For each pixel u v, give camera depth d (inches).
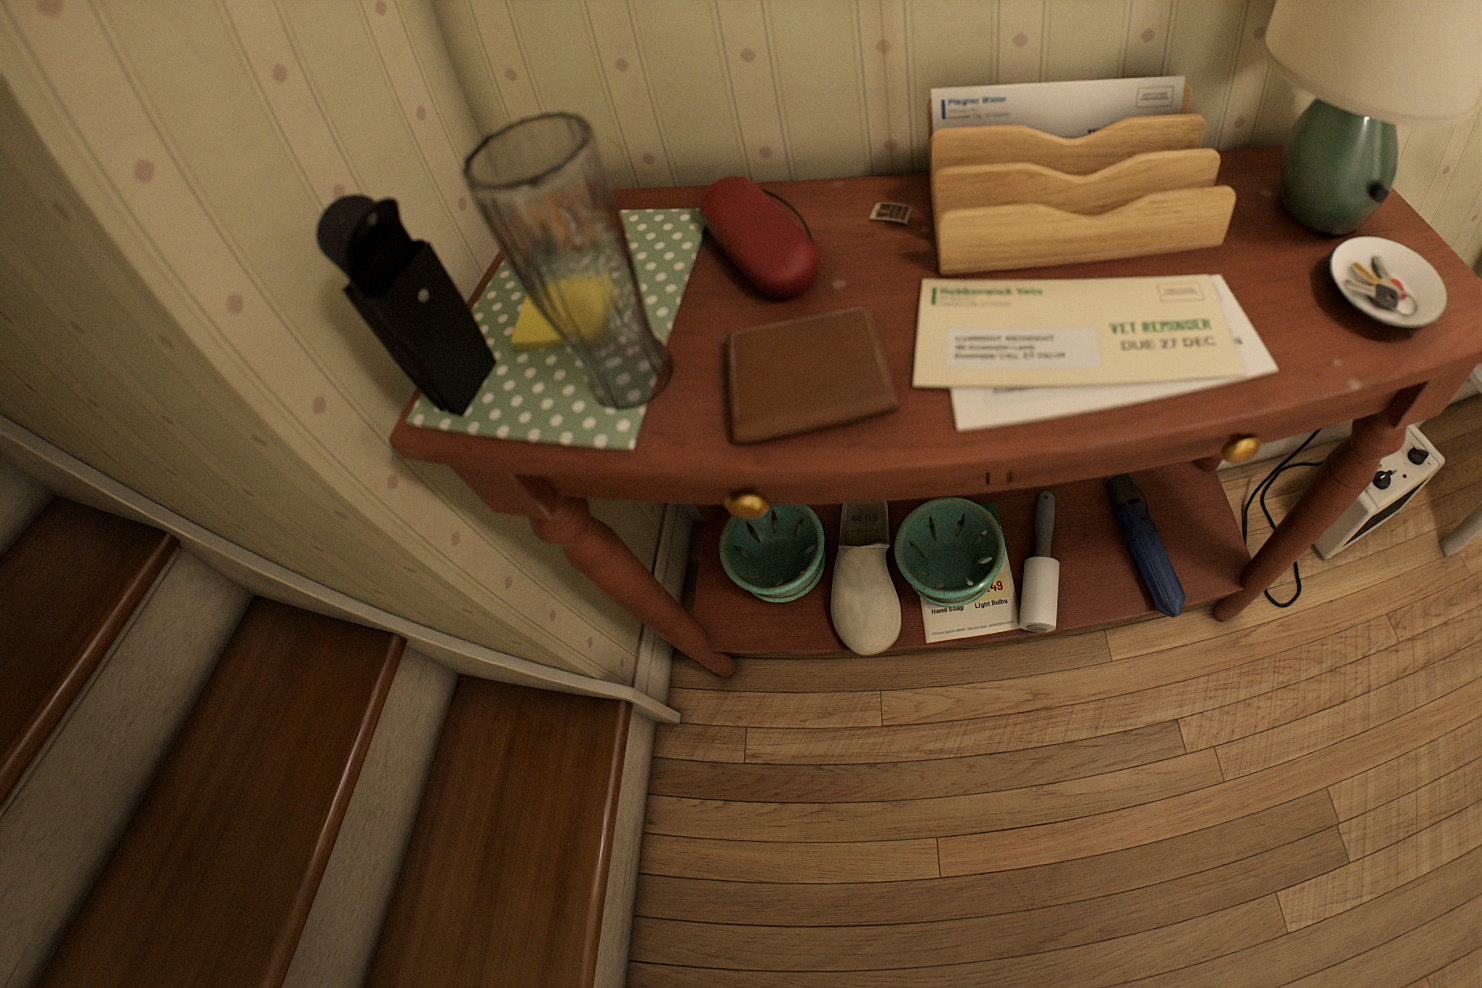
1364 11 16.12
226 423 10.87
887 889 20.38
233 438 11.27
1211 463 36.62
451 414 14.27
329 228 11.41
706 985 15.27
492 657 20.72
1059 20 23.50
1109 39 24.11
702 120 24.01
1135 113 23.23
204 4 10.15
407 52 18.66
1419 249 20.49
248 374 10.58
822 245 21.75
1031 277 20.39
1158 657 31.73
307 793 11.97
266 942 7.48
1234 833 21.78
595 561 19.47
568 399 15.33
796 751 26.86
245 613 17.04
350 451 13.54
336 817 11.83
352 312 14.90
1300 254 20.76
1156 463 19.04
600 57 22.15
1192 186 21.73
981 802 24.66
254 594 17.99
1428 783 21.67
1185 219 20.44
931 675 31.45
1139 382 16.37
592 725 22.05
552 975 11.90
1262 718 27.34
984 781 25.73
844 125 24.81
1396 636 30.04
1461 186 31.27
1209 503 35.24
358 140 16.03
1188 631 33.01
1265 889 18.86
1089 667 31.58
